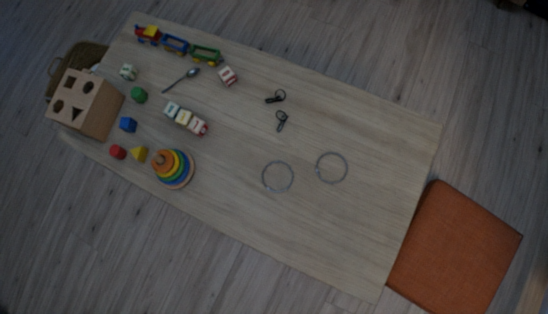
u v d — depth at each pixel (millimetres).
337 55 1459
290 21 1529
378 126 879
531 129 1287
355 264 798
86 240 1360
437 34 1443
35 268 1350
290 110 915
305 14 1532
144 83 986
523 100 1323
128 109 969
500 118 1314
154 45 1007
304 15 1531
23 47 1707
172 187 879
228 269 1276
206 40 1001
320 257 811
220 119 928
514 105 1322
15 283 1340
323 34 1494
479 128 1314
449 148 1307
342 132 885
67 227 1384
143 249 1327
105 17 1670
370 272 790
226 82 922
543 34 1395
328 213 836
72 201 1413
